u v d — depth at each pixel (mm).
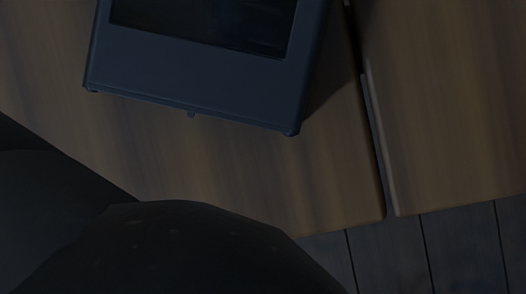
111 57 303
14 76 330
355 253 1089
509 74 313
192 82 303
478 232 1069
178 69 302
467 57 313
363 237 1083
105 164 334
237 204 333
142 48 302
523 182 321
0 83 331
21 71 329
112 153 333
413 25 312
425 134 321
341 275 1097
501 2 308
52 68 328
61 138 334
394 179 325
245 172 330
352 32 341
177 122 328
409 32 313
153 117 329
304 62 298
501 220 1063
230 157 329
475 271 1080
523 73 312
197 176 332
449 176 323
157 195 335
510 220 1062
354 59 319
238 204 333
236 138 327
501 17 309
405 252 1083
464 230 1070
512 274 1077
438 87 316
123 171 334
